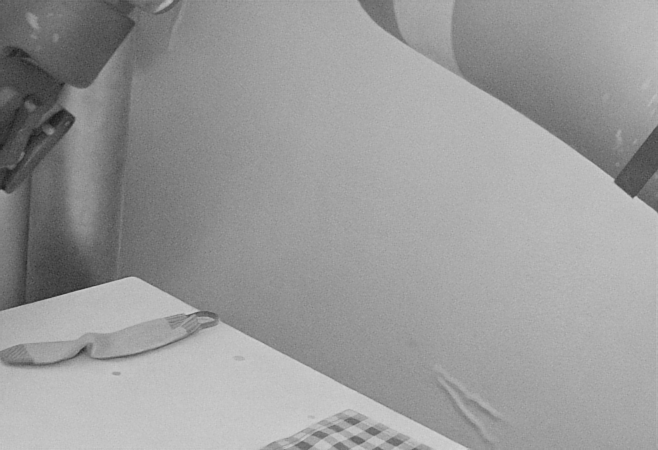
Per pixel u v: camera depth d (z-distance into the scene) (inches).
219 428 43.91
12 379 45.07
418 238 51.09
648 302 44.82
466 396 50.90
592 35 20.69
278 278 56.58
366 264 53.11
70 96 53.40
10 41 25.89
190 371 47.57
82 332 49.37
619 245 45.20
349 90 52.06
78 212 55.18
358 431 44.83
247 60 55.48
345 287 54.09
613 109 21.28
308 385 47.79
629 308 45.37
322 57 52.68
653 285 44.58
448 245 50.18
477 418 50.73
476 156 48.57
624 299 45.44
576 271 46.56
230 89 56.47
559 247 46.86
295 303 56.17
